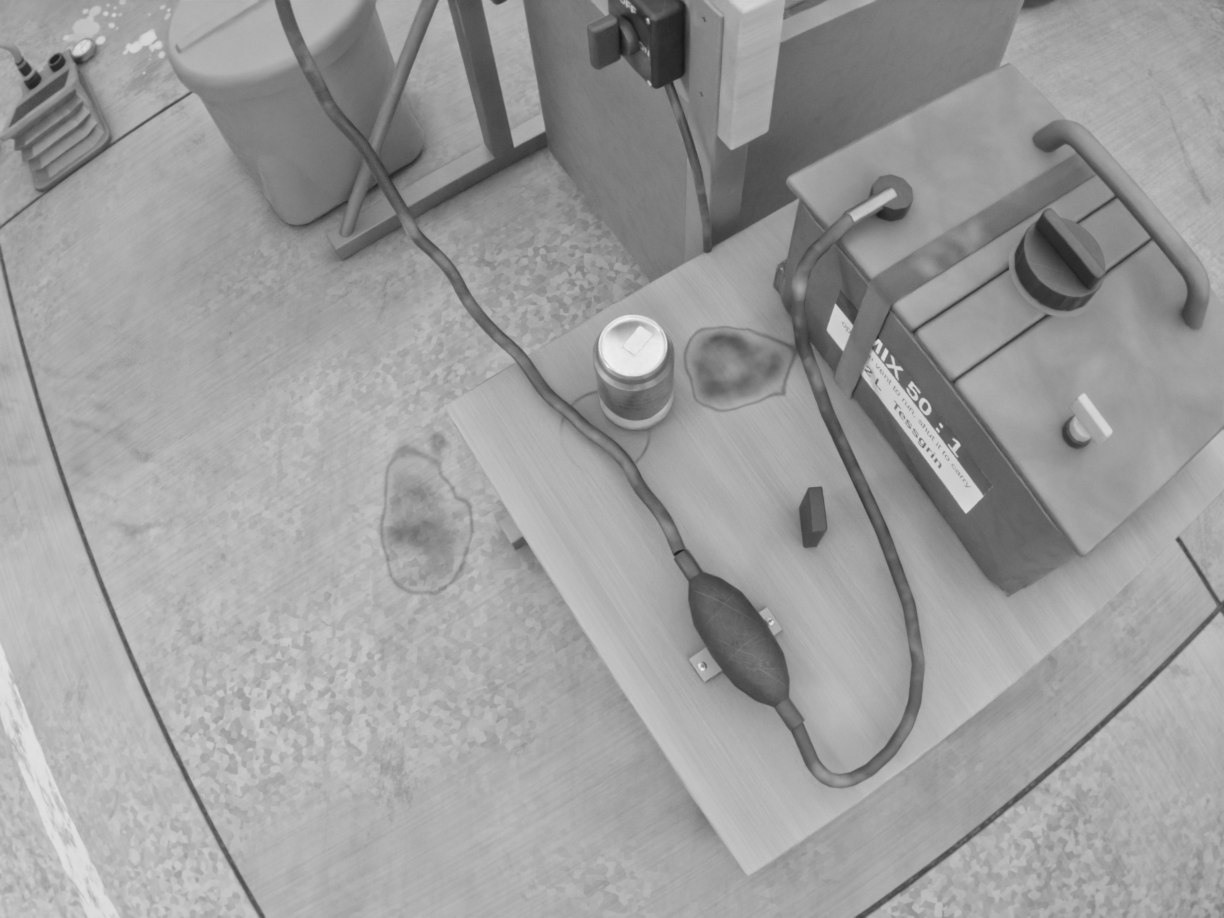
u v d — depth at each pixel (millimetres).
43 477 1516
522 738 1348
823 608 812
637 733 1344
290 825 1314
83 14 1920
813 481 849
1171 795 1255
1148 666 1327
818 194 735
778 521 839
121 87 1811
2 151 1788
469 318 1569
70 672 1399
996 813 1280
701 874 1273
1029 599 804
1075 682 1329
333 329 1576
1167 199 1602
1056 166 737
